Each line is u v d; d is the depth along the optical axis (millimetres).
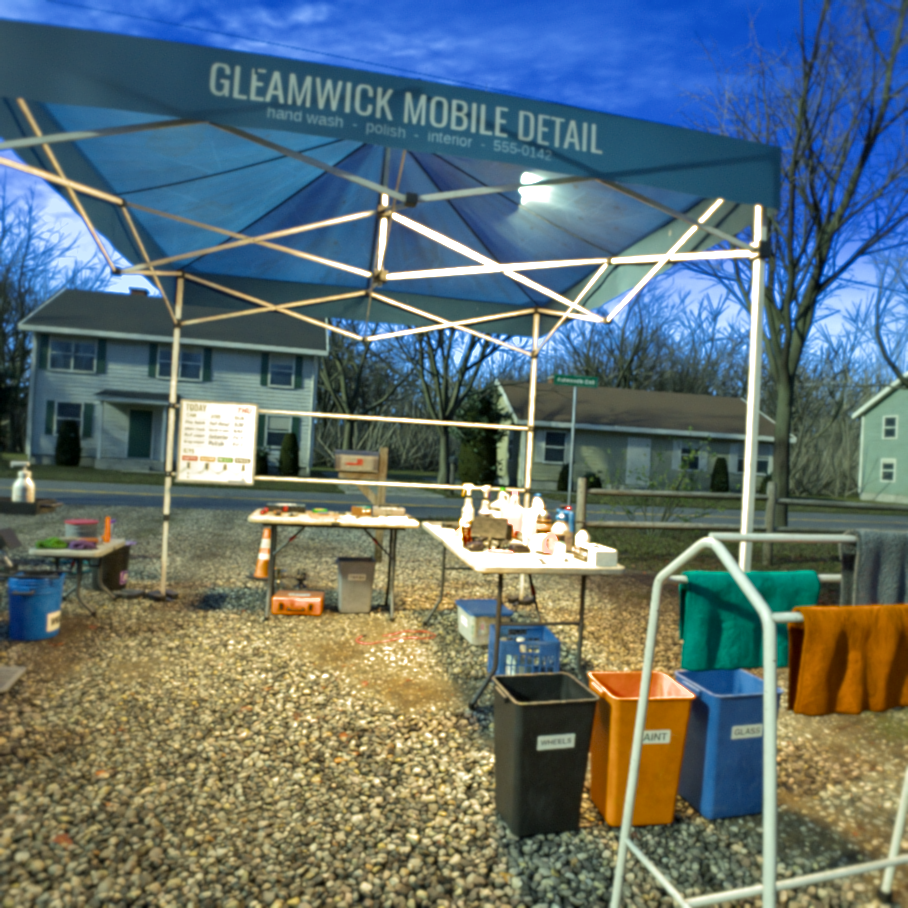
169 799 2104
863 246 10688
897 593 1352
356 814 2102
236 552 7217
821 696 1078
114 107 2023
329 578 6078
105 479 18799
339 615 4690
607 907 1715
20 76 1968
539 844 1999
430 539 9362
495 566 2919
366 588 4778
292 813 2105
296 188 4095
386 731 2766
